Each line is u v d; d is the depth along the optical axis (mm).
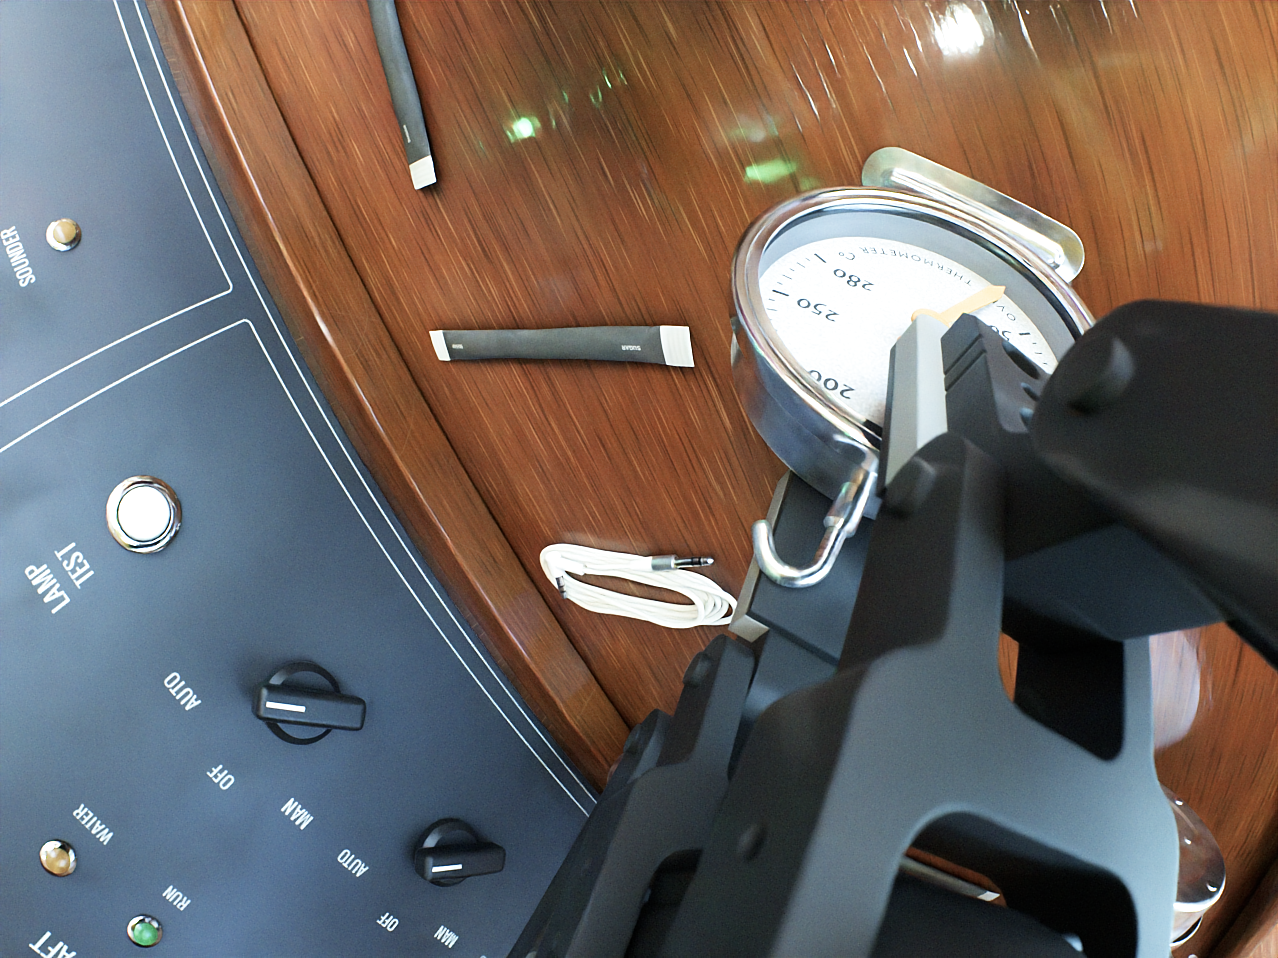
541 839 268
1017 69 86
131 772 136
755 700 71
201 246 171
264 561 187
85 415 138
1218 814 149
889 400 67
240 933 149
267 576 187
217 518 174
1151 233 89
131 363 151
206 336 173
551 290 174
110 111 135
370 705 212
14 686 110
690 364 160
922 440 53
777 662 74
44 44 107
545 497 232
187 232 166
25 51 102
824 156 116
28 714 112
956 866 245
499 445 228
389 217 188
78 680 128
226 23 156
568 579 252
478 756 249
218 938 142
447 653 245
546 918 72
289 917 165
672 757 66
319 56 159
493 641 268
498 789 254
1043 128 90
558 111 138
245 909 153
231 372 181
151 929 123
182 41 148
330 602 206
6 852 95
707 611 215
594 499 218
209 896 145
